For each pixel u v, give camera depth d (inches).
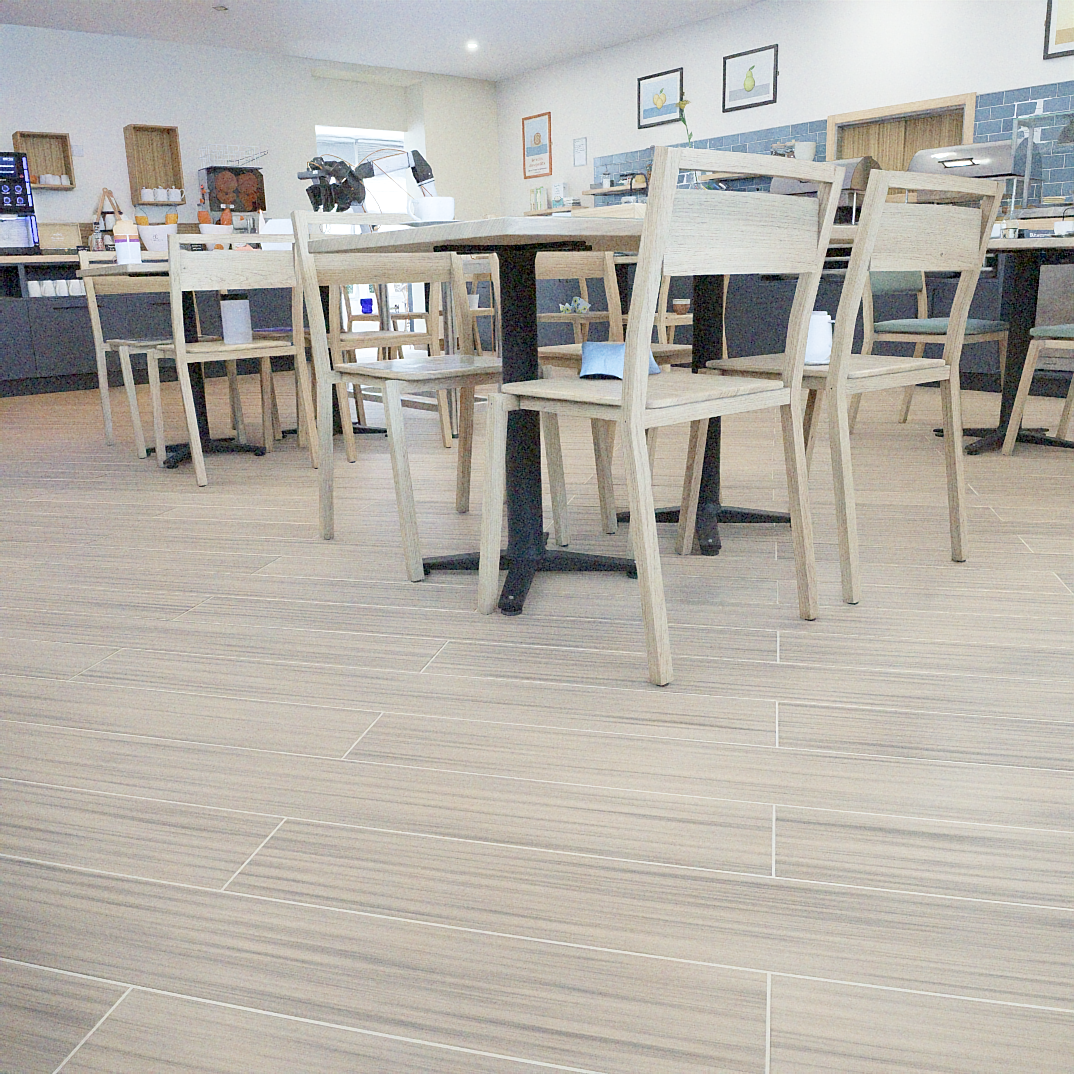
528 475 79.18
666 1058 31.07
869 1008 32.89
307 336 145.20
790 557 86.09
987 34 208.56
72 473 136.08
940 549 87.21
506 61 316.71
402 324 514.24
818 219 62.95
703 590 77.77
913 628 68.16
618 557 87.59
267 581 83.33
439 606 75.72
